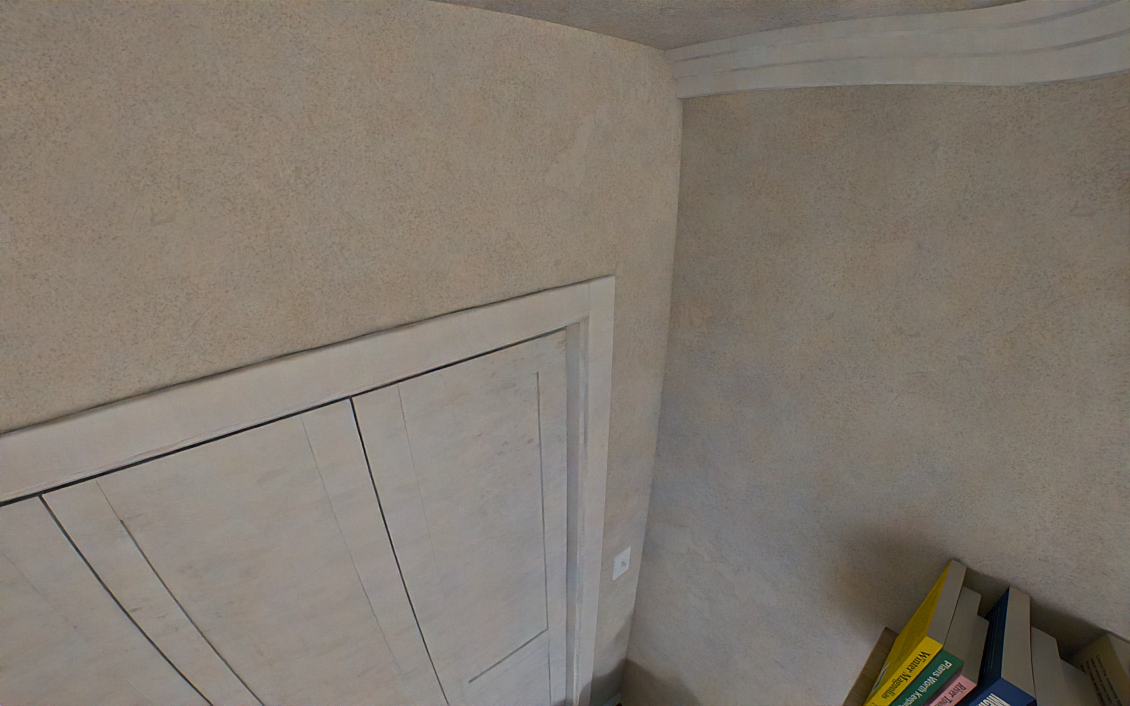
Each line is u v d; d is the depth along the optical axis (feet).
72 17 0.940
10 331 1.055
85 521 1.410
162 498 1.614
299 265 1.641
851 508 2.459
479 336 2.224
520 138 2.082
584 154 2.357
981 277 1.653
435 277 2.031
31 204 1.016
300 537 2.119
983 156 1.515
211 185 1.365
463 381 2.461
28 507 1.254
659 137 2.689
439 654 3.077
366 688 2.739
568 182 2.348
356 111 1.593
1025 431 1.582
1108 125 1.144
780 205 2.412
